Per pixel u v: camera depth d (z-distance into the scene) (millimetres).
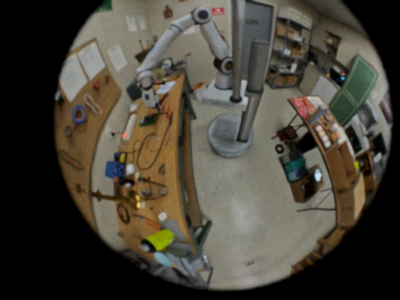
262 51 378
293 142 1342
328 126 627
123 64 539
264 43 343
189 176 979
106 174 248
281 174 1093
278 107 1846
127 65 607
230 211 868
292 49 1419
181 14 847
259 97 607
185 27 287
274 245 407
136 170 392
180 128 740
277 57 1849
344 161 353
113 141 439
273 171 1138
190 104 1440
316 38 1046
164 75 1078
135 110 646
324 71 1216
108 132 392
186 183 926
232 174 1172
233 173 1179
